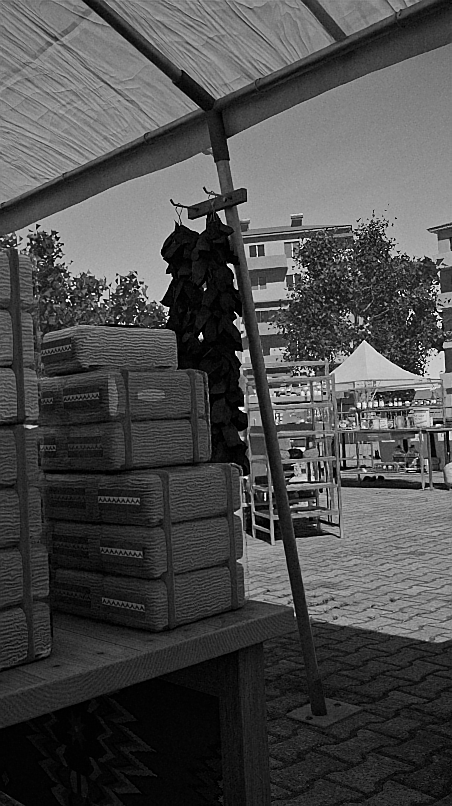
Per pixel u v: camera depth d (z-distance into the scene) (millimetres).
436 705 2642
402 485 10955
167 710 1140
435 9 1855
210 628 926
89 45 2325
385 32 1955
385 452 13818
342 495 9977
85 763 1296
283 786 2119
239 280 2447
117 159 2775
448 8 1872
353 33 2018
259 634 966
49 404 1033
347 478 12738
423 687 2821
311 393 6894
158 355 1074
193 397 1037
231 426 2251
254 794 986
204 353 2339
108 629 946
